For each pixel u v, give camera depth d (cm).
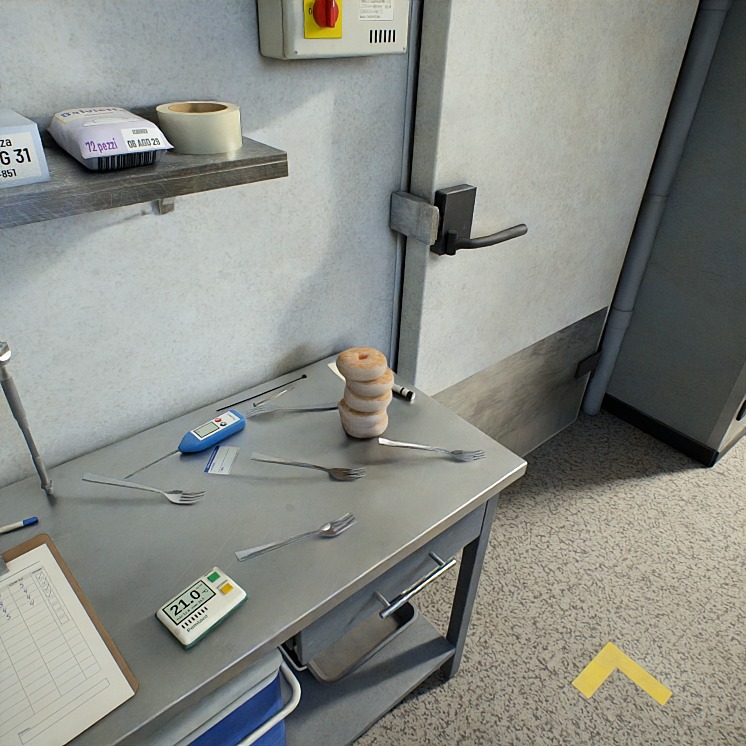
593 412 237.3
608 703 140.4
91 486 94.4
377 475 98.9
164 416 110.6
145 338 100.5
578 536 184.2
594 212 165.3
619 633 156.2
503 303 155.3
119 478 96.2
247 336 115.0
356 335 135.9
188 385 111.0
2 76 71.1
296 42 84.1
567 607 162.5
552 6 116.1
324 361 128.3
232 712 93.7
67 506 90.6
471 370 160.2
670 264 200.5
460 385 159.7
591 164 152.7
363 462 101.5
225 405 113.8
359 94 106.3
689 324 202.4
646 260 200.3
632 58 143.0
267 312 115.5
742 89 166.6
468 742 132.1
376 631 137.4
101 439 103.9
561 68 126.8
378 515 91.4
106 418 102.6
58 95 75.9
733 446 224.1
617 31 134.0
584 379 217.6
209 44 85.3
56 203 63.5
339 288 125.4
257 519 89.9
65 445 99.7
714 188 181.5
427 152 115.3
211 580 77.8
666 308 207.0
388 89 110.0
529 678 145.1
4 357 77.6
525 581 169.4
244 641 73.0
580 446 221.2
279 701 103.8
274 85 94.8
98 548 84.1
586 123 142.6
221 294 106.6
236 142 79.1
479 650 151.0
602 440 224.6
